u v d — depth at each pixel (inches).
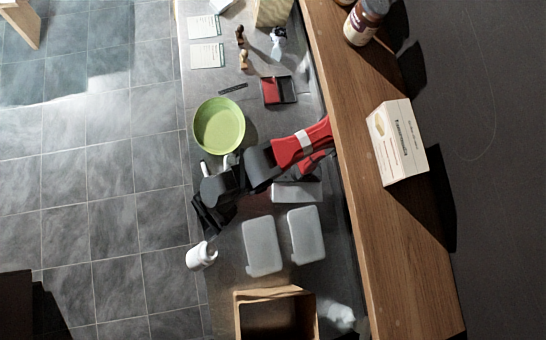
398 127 20.32
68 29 78.94
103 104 75.31
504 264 17.17
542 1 13.71
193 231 71.44
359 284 38.57
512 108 15.68
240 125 43.58
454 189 20.93
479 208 18.73
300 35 47.99
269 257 39.91
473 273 19.64
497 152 16.95
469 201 19.56
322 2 25.96
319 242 41.53
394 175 20.66
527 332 16.27
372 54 25.42
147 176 72.78
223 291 37.84
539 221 14.94
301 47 48.35
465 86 18.78
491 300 18.31
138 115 76.21
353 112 23.52
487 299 18.61
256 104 45.16
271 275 39.35
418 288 20.78
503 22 15.54
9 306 50.94
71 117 72.93
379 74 24.98
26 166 67.80
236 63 46.37
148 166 73.43
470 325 20.22
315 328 30.41
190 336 65.19
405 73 25.09
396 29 25.30
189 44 45.91
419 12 22.05
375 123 22.21
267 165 22.89
